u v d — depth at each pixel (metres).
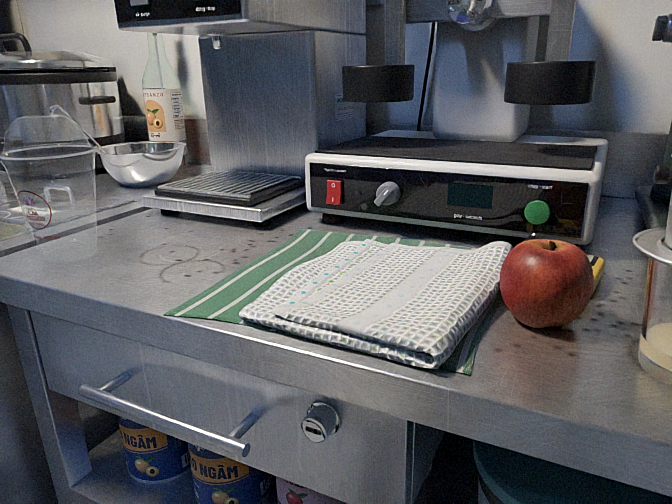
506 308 0.443
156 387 0.519
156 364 0.507
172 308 0.456
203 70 0.812
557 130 0.804
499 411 0.323
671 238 0.320
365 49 0.866
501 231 0.573
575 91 0.540
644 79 0.747
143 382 0.526
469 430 0.337
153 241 0.636
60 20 1.229
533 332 0.403
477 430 0.334
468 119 0.726
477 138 0.731
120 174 0.901
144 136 1.200
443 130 0.747
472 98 0.715
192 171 1.070
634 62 0.746
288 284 0.467
